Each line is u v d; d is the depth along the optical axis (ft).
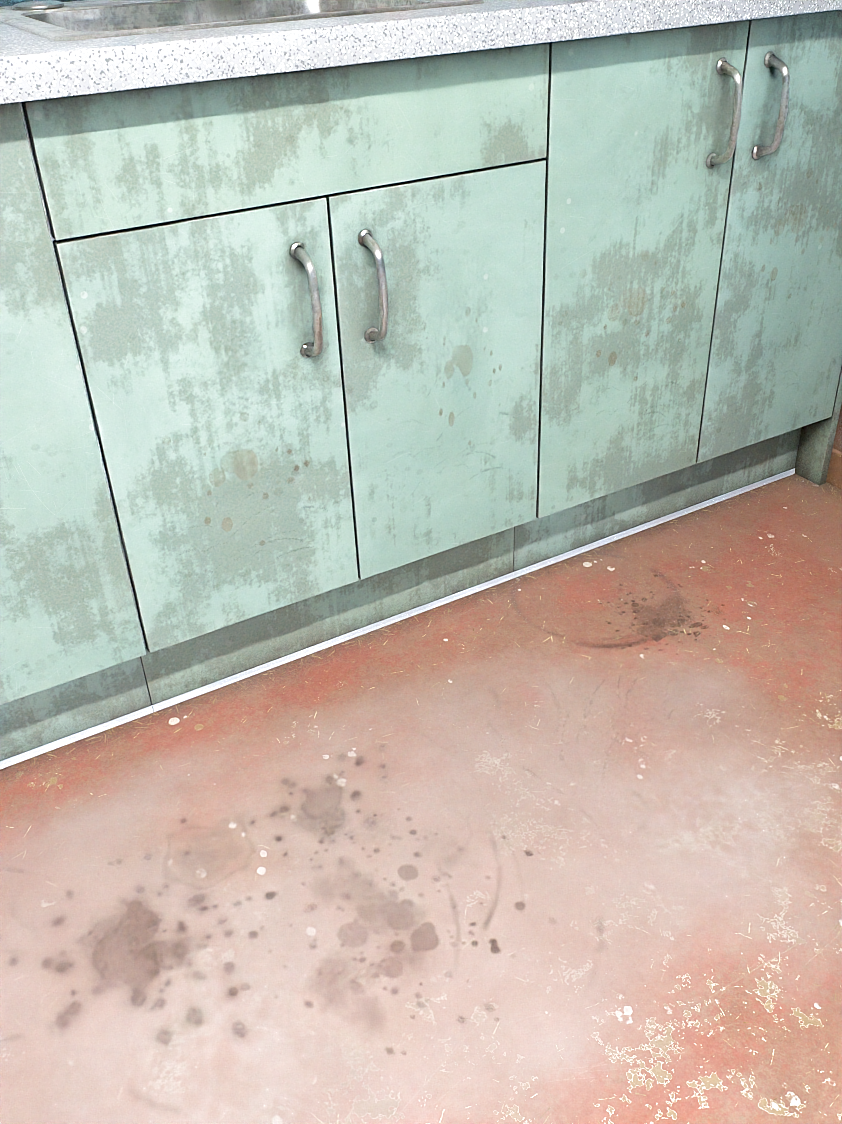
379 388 4.613
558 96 4.401
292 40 3.602
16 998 3.744
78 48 3.317
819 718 4.861
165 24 4.800
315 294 4.079
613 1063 3.465
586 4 4.123
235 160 3.821
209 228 3.888
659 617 5.573
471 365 4.819
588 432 5.415
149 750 4.822
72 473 4.053
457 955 3.837
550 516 5.868
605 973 3.754
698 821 4.350
